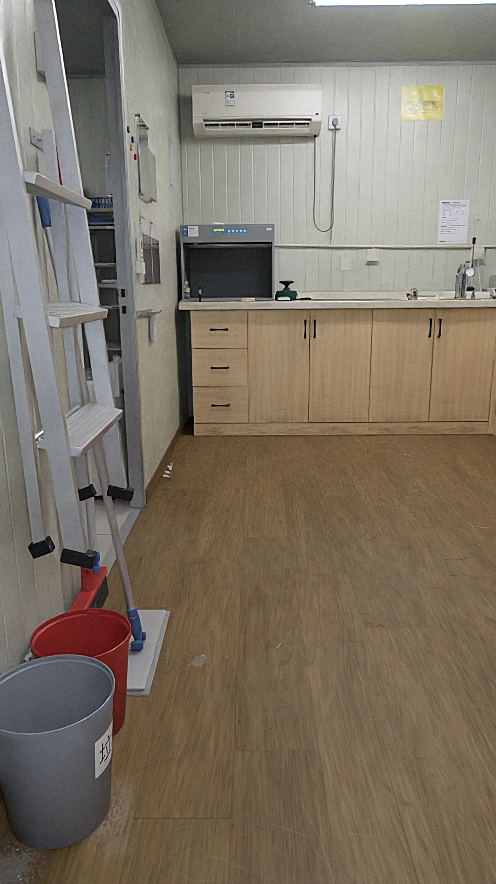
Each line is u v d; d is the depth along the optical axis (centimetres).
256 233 420.0
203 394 428.8
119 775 133.7
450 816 122.7
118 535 170.8
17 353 116.1
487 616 196.1
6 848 116.5
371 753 139.3
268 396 428.9
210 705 155.7
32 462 121.2
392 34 393.9
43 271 157.0
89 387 289.4
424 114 445.3
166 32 382.0
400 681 164.5
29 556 146.0
